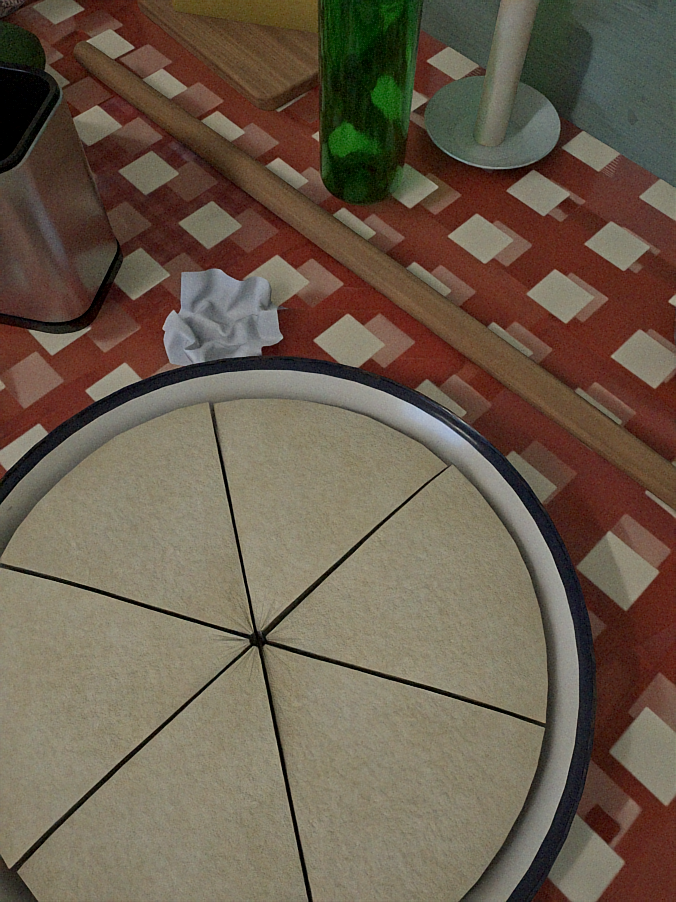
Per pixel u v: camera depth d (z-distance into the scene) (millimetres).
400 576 357
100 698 330
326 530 368
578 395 430
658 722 365
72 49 673
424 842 307
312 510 372
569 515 984
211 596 355
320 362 408
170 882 301
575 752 320
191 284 462
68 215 417
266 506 373
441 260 582
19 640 343
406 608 350
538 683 342
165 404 413
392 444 400
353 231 487
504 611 352
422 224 570
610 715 1082
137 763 318
